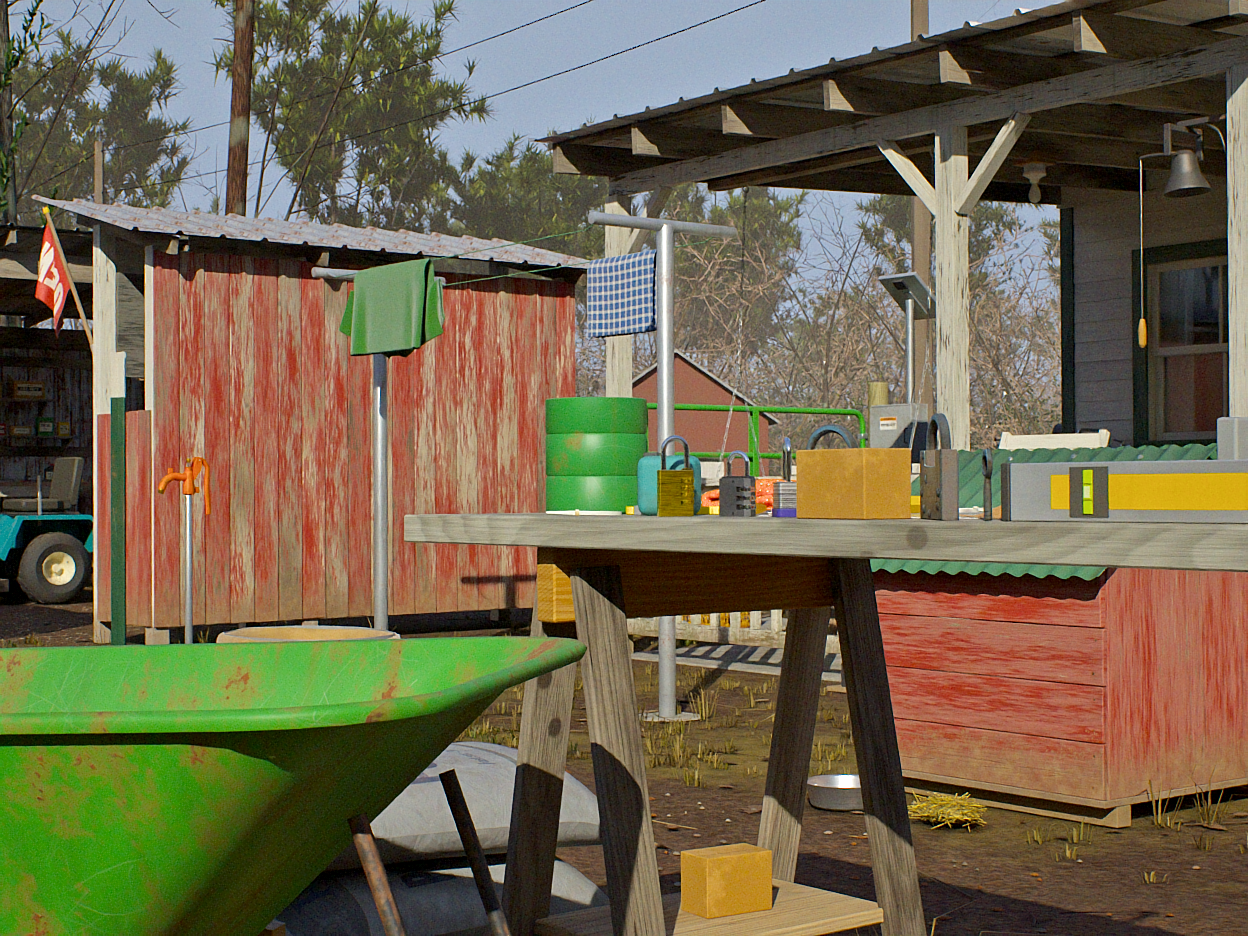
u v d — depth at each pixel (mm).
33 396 15742
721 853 2350
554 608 2189
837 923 2321
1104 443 8026
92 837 1384
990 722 4573
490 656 1916
